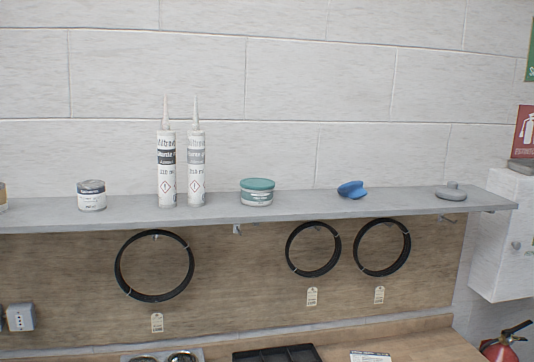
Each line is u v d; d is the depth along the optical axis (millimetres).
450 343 1656
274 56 1302
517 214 1523
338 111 1403
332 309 1594
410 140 1502
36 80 1150
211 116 1301
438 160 1554
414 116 1480
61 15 1121
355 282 1588
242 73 1290
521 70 1544
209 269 1421
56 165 1225
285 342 1573
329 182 1466
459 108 1518
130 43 1189
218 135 1323
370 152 1475
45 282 1291
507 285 1608
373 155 1481
